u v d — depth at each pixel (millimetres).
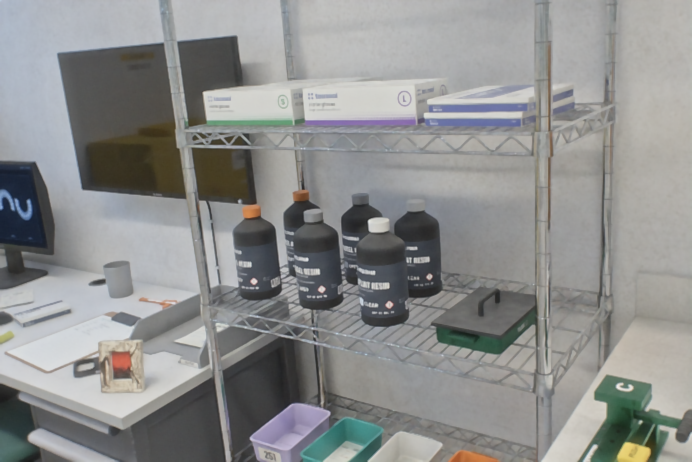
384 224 1271
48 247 2235
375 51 1555
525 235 1469
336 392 1906
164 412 1528
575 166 1370
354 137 1648
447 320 1201
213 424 1682
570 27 1306
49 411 1657
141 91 1896
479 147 1475
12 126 2458
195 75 1765
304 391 1976
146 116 1912
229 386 1718
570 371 1493
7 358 1735
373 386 1823
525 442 1605
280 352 1872
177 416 1581
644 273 1329
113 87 1958
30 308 2086
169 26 1331
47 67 2252
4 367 1684
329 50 1623
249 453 1805
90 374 1601
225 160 1785
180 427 1592
